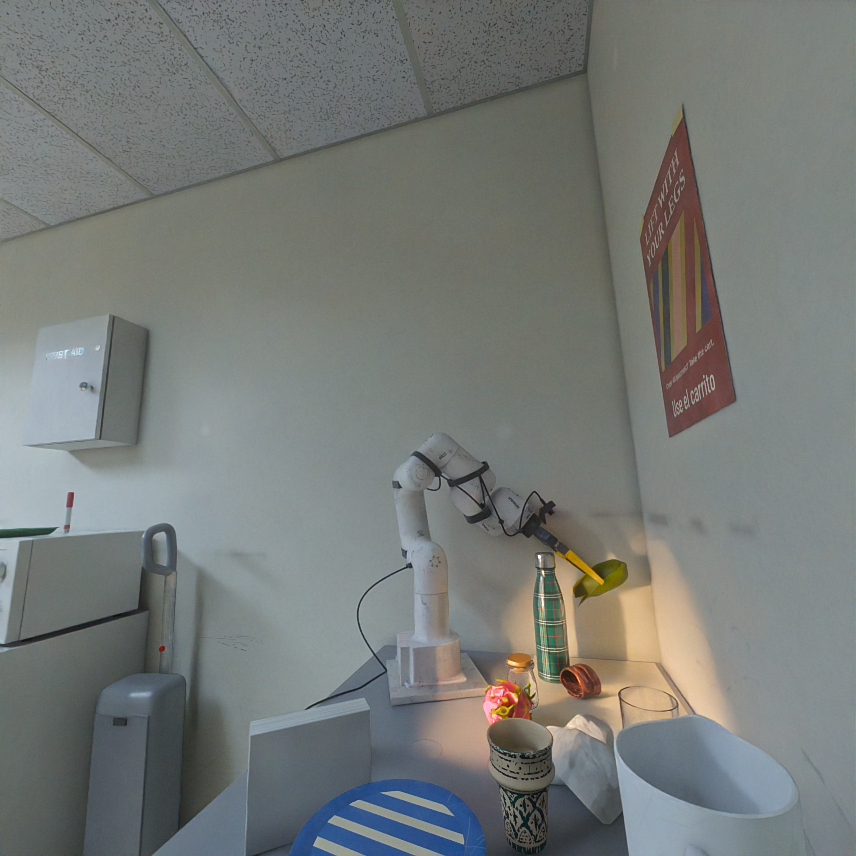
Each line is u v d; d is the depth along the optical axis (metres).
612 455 1.074
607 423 1.091
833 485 0.337
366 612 1.184
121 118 1.380
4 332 1.860
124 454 1.540
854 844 0.348
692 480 0.659
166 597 1.259
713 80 0.481
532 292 1.208
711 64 0.483
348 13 1.107
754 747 0.307
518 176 1.283
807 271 0.347
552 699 0.803
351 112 1.387
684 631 0.766
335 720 0.520
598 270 1.165
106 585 1.271
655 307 0.769
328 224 1.457
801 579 0.392
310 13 1.104
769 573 0.448
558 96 1.292
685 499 0.699
